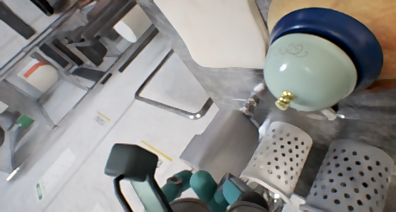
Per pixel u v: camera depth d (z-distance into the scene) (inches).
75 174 43.52
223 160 13.80
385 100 10.16
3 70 86.36
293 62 5.48
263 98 16.47
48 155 56.54
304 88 5.55
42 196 44.83
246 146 14.89
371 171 12.83
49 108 84.47
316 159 19.79
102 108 57.13
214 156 13.49
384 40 5.15
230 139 14.16
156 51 62.28
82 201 36.84
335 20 5.21
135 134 41.11
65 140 56.81
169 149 33.50
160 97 44.83
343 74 5.24
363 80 5.70
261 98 16.64
